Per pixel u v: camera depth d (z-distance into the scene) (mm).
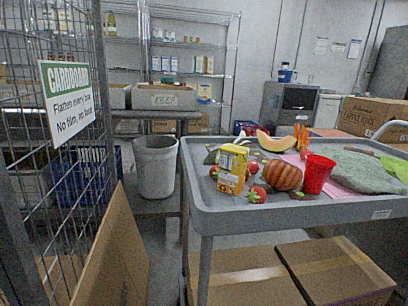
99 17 759
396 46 3566
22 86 906
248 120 3953
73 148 1484
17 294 349
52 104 446
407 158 774
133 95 1006
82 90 613
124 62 3233
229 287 753
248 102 3829
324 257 904
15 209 318
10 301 355
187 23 3202
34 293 356
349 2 3523
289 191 510
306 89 3204
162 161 1319
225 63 3472
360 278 813
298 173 464
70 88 534
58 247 1315
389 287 786
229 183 473
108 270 705
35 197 1229
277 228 424
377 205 458
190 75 3482
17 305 361
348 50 3825
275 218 414
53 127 450
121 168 1573
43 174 1208
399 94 3550
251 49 3511
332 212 438
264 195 432
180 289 915
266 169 492
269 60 3630
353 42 3778
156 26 3141
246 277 794
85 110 637
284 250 930
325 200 437
